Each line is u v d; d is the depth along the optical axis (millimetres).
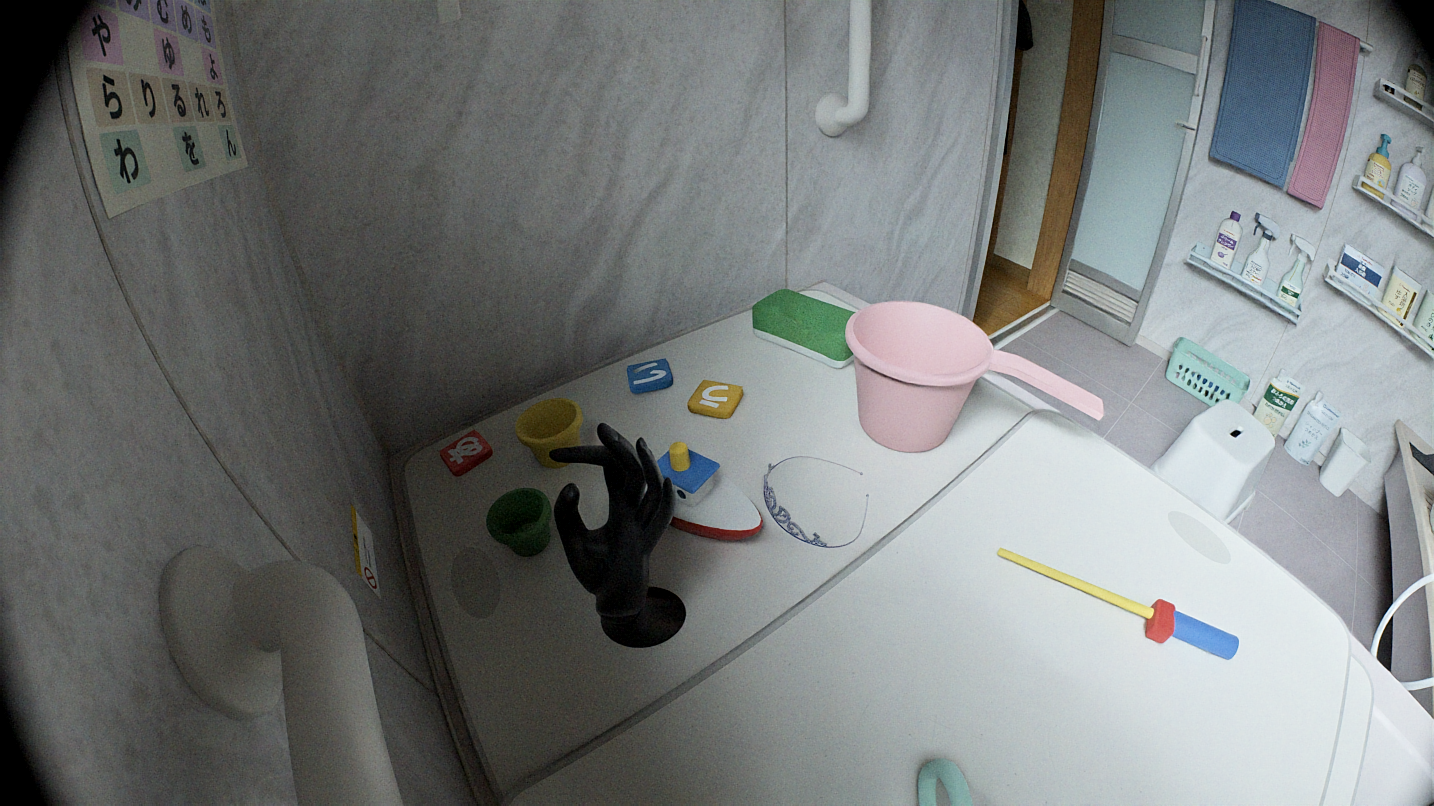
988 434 558
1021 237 1794
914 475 515
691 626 399
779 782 287
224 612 117
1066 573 388
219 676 105
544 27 430
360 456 458
